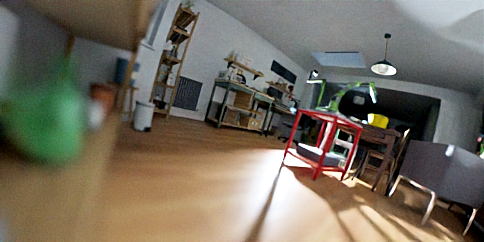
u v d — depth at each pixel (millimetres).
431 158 891
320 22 2273
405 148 5213
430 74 1945
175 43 2444
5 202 102
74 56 874
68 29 581
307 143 4954
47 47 534
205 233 494
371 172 2704
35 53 444
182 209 582
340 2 1652
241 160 1438
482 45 642
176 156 1090
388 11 1364
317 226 677
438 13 879
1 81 75
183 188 733
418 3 972
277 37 3339
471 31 668
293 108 4454
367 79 3481
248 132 3506
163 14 1490
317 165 1386
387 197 1323
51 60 618
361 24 1872
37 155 201
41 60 514
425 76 2100
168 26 1617
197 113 3138
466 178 572
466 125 1492
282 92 4442
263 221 646
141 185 636
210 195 746
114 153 811
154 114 2387
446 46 1172
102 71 1139
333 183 1438
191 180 834
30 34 358
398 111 4605
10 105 98
